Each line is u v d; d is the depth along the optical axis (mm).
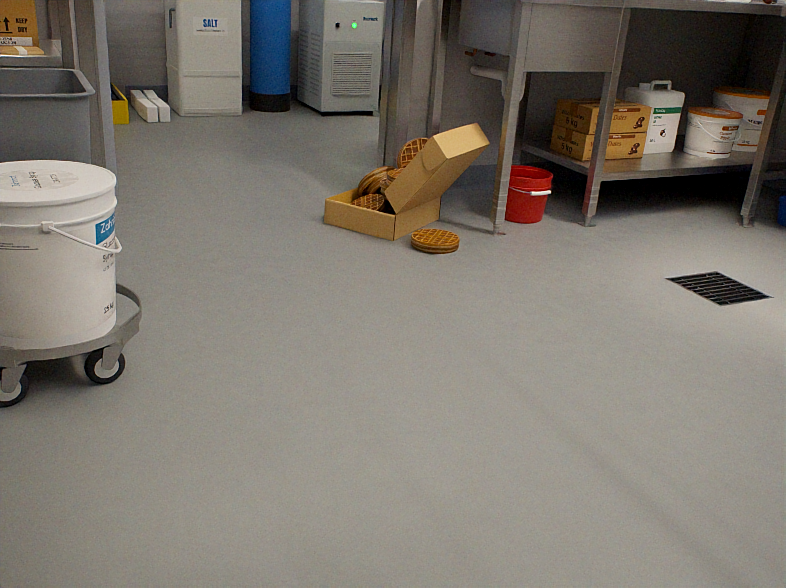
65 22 2238
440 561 1333
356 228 2914
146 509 1406
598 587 1302
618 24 2859
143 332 2045
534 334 2194
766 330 2327
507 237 2974
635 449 1691
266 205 3145
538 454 1649
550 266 2711
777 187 3969
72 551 1297
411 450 1631
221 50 4615
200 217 2949
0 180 1631
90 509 1396
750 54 3955
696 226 3276
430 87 3329
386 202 2974
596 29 2826
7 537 1317
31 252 1560
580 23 2787
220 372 1879
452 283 2505
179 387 1802
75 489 1444
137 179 3366
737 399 1926
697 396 1927
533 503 1496
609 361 2071
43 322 1632
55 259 1586
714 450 1708
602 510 1490
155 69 4989
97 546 1312
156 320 2116
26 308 1610
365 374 1917
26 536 1322
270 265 2544
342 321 2188
